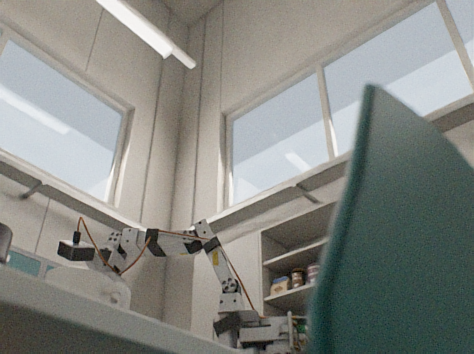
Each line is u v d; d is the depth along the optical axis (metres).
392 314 0.200
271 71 4.434
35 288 0.330
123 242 0.801
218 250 0.752
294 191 3.269
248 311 0.696
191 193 4.417
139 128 4.604
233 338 0.679
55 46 4.151
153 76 5.115
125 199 4.098
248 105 4.588
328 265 0.191
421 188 0.266
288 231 3.090
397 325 0.199
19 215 3.266
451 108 2.635
